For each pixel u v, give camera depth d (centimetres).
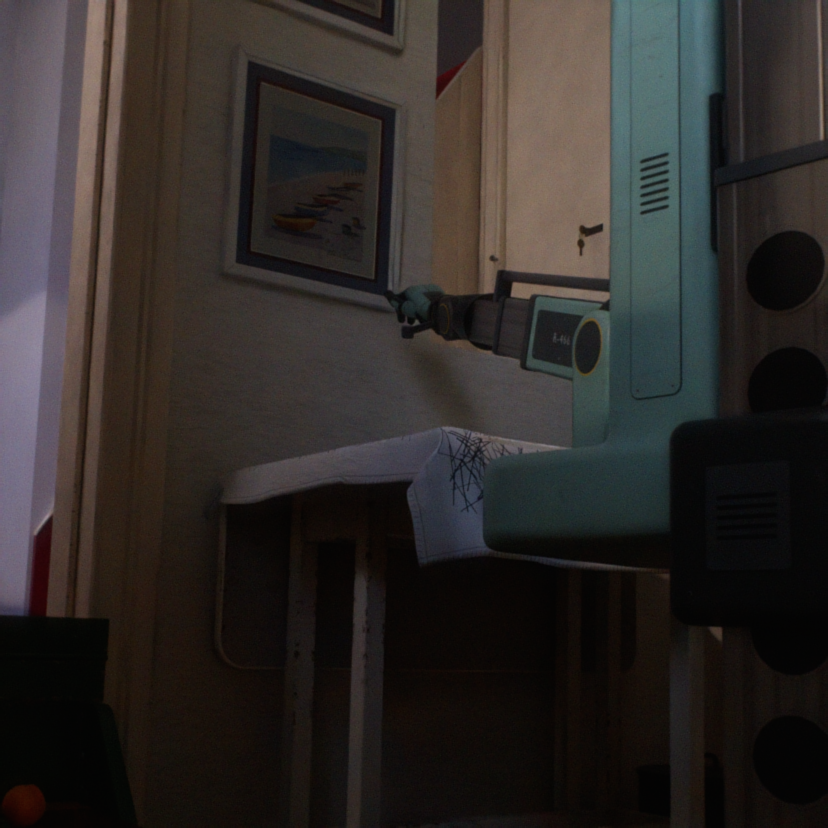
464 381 221.3
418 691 208.4
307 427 201.0
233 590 181.9
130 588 177.9
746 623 92.5
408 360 214.4
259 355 197.2
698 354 100.1
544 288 323.9
